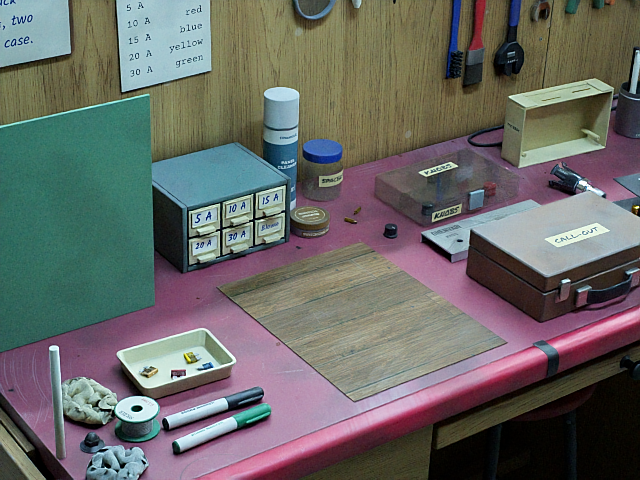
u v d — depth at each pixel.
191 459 1.607
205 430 1.630
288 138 2.094
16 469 1.627
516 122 2.304
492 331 1.875
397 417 1.702
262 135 2.172
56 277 1.787
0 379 1.735
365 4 2.183
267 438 1.648
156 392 1.701
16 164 1.683
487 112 2.450
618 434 2.594
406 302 1.931
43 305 1.794
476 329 1.875
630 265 1.962
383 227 2.126
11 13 1.828
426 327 1.875
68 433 1.642
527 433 2.823
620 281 1.964
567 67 2.523
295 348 1.818
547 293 1.877
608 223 2.002
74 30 1.900
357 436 1.670
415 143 2.377
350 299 1.932
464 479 2.734
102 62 1.948
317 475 1.707
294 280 1.973
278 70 2.137
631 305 1.948
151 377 1.745
